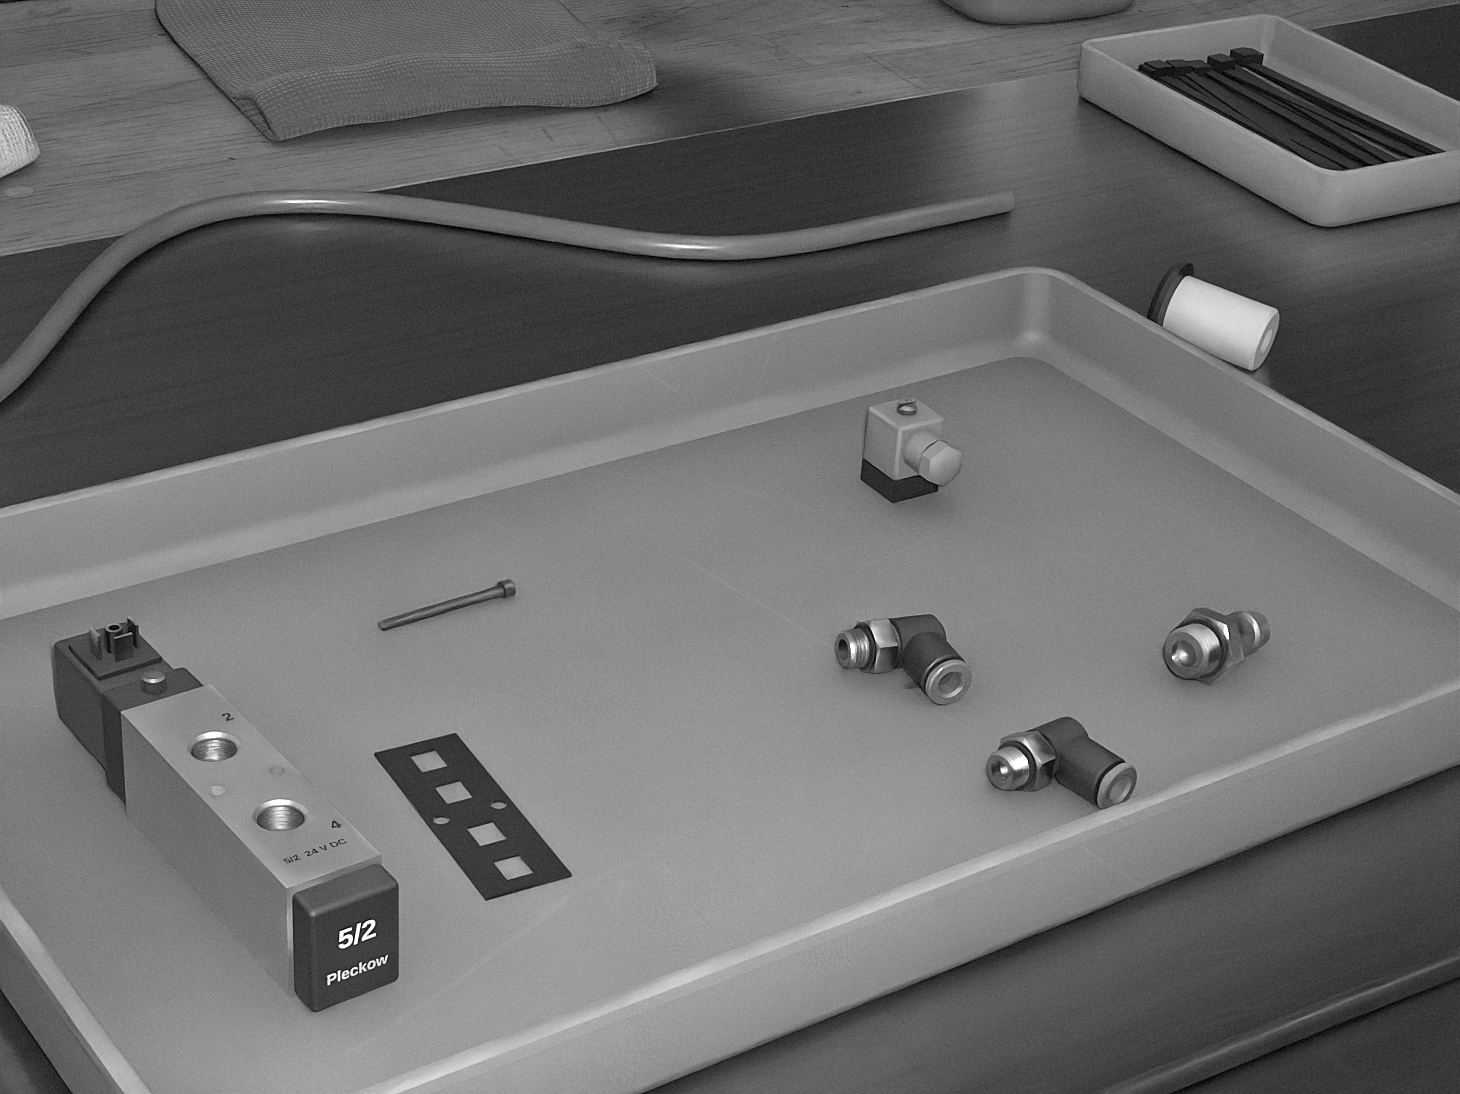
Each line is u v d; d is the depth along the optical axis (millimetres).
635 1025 540
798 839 628
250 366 830
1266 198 994
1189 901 623
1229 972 601
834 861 621
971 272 924
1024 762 641
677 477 777
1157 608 729
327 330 855
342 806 629
